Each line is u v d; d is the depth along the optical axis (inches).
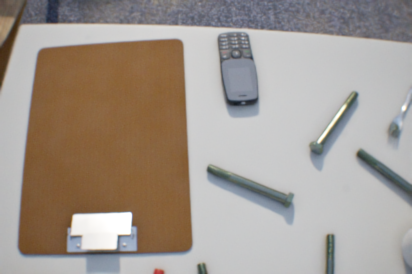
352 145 23.81
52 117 24.26
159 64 25.67
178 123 24.15
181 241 21.56
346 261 21.24
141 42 26.31
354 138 23.98
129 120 24.21
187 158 23.33
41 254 21.22
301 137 23.99
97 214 22.06
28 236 21.52
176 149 23.53
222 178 23.03
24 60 25.98
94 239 21.04
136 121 24.18
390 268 21.04
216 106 24.72
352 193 22.70
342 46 26.49
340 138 23.98
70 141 23.68
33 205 22.19
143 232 21.73
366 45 26.57
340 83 25.41
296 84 25.34
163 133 23.90
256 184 22.33
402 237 21.69
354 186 22.85
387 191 22.73
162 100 24.71
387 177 23.05
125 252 21.30
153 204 22.32
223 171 22.71
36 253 21.17
